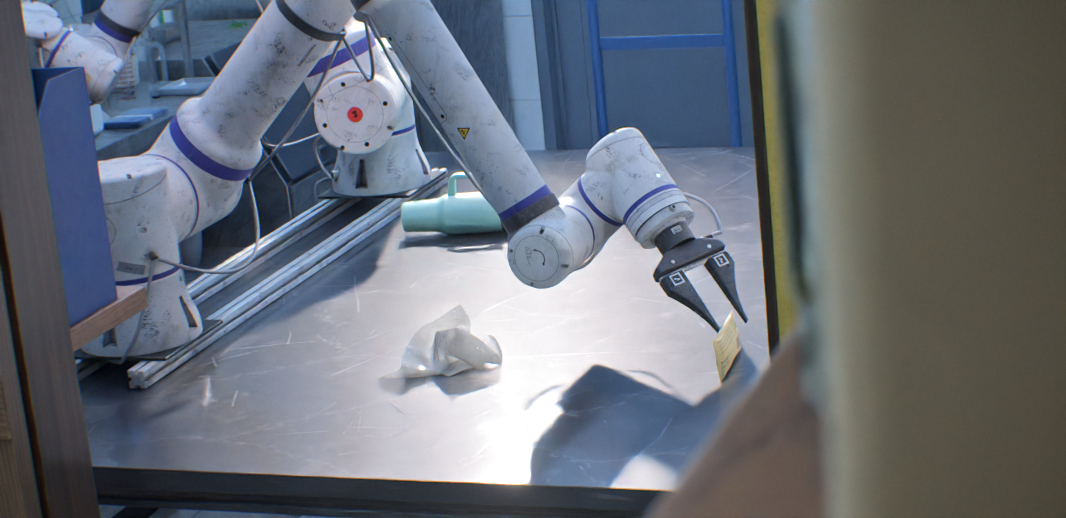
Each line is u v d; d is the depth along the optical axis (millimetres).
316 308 3769
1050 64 225
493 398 3223
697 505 405
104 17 4315
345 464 3011
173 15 6078
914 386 241
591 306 3627
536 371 3326
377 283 3887
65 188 2756
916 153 233
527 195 3293
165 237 3487
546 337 3486
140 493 3094
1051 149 227
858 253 240
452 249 4064
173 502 3079
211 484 3037
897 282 238
